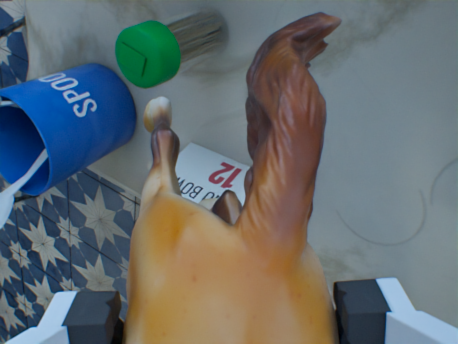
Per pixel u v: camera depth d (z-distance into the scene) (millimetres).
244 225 125
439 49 321
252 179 135
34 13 509
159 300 121
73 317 127
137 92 475
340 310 136
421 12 318
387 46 337
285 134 129
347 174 390
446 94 329
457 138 336
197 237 124
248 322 118
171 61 351
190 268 121
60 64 517
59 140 420
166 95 457
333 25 184
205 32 388
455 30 312
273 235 121
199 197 421
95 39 478
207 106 437
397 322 121
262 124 143
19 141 482
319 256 434
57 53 513
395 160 365
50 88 433
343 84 364
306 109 135
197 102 441
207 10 390
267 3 371
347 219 405
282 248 121
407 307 125
